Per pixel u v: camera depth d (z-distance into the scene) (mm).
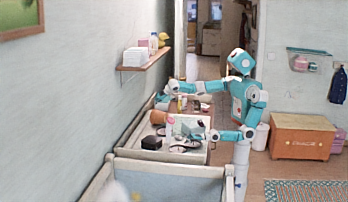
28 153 782
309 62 3120
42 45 822
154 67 2462
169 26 3060
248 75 1652
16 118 721
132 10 1713
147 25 2113
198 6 9239
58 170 965
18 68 715
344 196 2373
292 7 2942
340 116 3266
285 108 3368
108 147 1474
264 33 3102
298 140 3000
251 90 1575
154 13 2309
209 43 9340
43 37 822
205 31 9223
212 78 6690
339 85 3032
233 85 1699
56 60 916
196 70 7477
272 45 3139
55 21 880
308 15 2935
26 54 745
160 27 2592
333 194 2426
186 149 1595
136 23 1824
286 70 3207
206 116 2098
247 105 1642
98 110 1318
